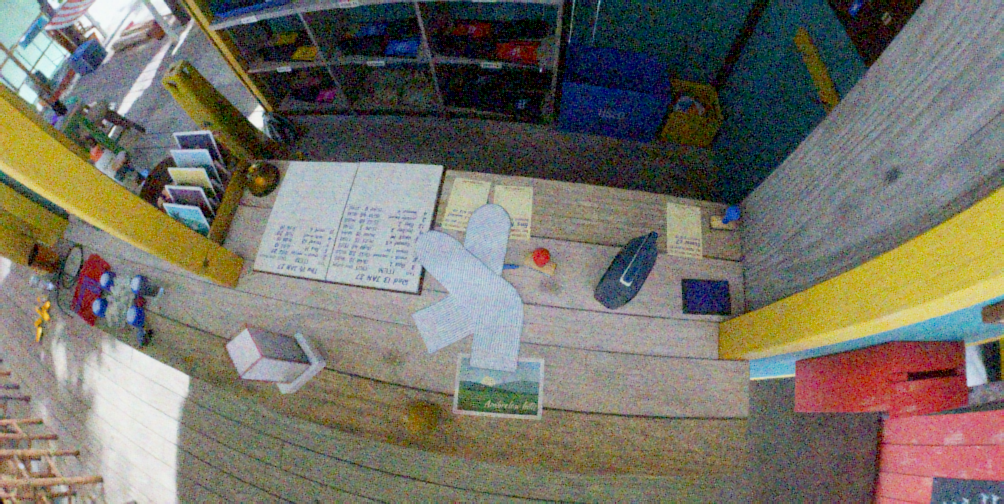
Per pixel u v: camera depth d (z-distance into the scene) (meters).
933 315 0.228
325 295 0.673
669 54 1.659
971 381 1.246
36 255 0.642
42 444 1.189
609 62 1.740
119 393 1.403
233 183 0.728
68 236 0.756
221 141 0.669
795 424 1.329
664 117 1.774
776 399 1.381
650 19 1.492
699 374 0.602
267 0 1.231
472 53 1.511
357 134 1.951
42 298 1.538
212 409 1.410
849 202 0.385
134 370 1.464
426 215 0.713
